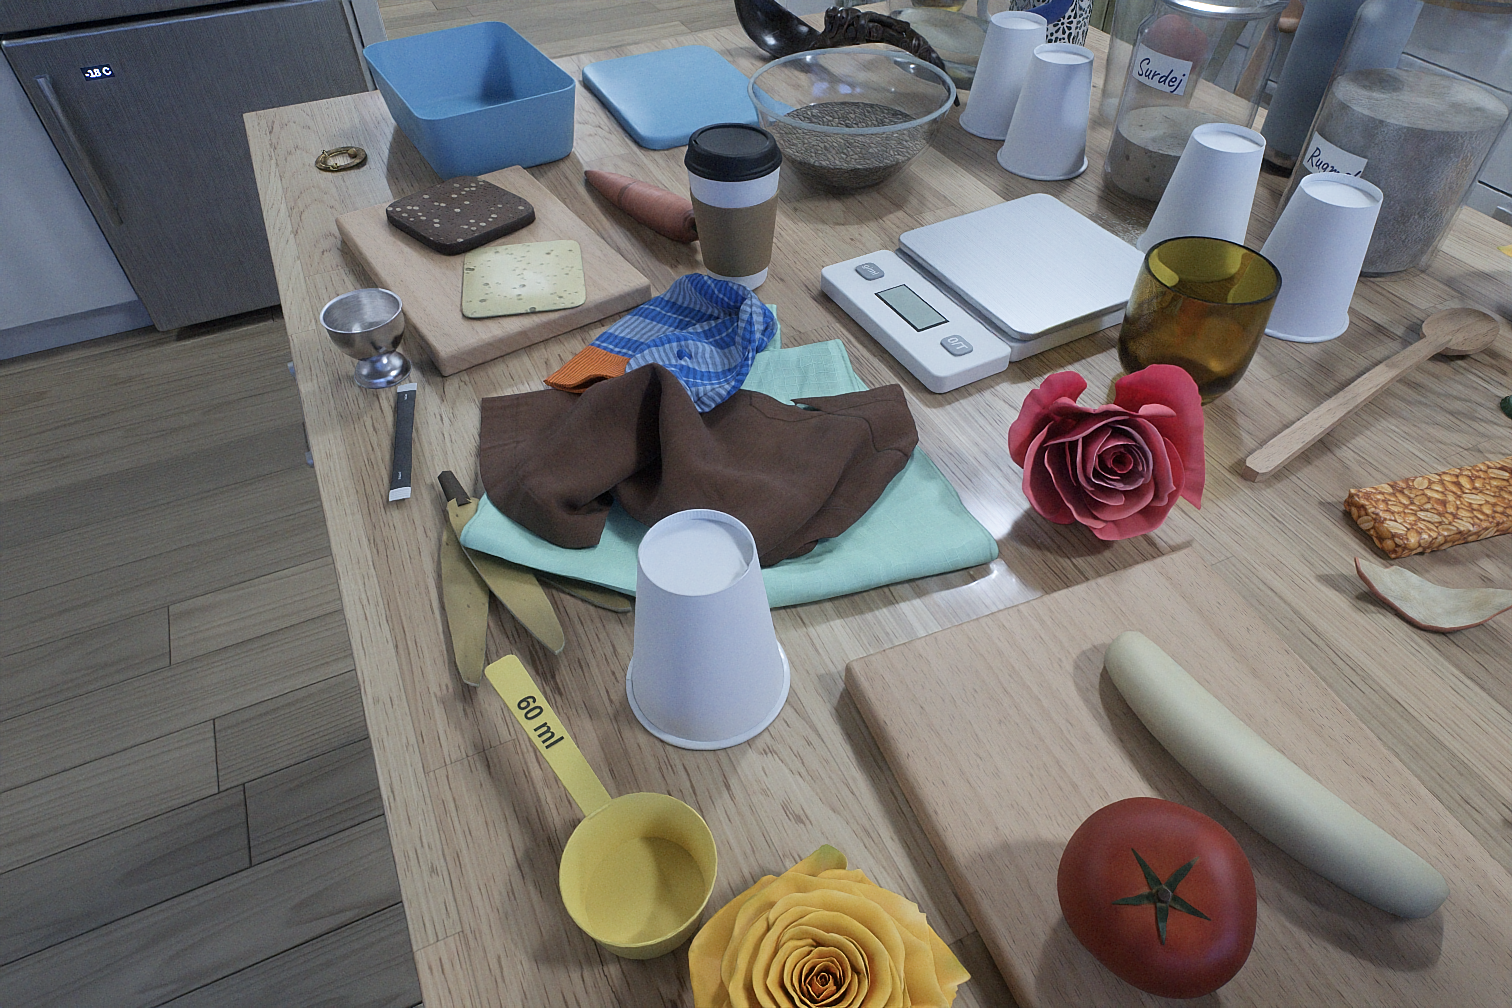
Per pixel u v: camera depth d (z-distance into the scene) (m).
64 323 2.176
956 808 0.390
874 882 0.386
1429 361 0.631
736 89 0.938
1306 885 0.366
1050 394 0.504
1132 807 0.334
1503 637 0.470
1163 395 0.496
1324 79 0.758
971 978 0.360
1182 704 0.394
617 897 0.380
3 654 1.580
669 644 0.396
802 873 0.357
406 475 0.553
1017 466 0.562
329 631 1.608
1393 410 0.595
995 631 0.454
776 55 1.008
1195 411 0.496
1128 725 0.417
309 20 1.903
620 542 0.515
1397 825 0.383
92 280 2.085
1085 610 0.462
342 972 1.218
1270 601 0.488
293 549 1.742
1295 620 0.479
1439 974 0.343
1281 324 0.647
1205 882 0.312
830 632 0.477
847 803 0.411
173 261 2.081
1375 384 0.584
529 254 0.701
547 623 0.471
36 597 1.667
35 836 1.353
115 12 1.763
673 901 0.379
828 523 0.509
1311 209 0.605
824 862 0.366
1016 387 0.615
